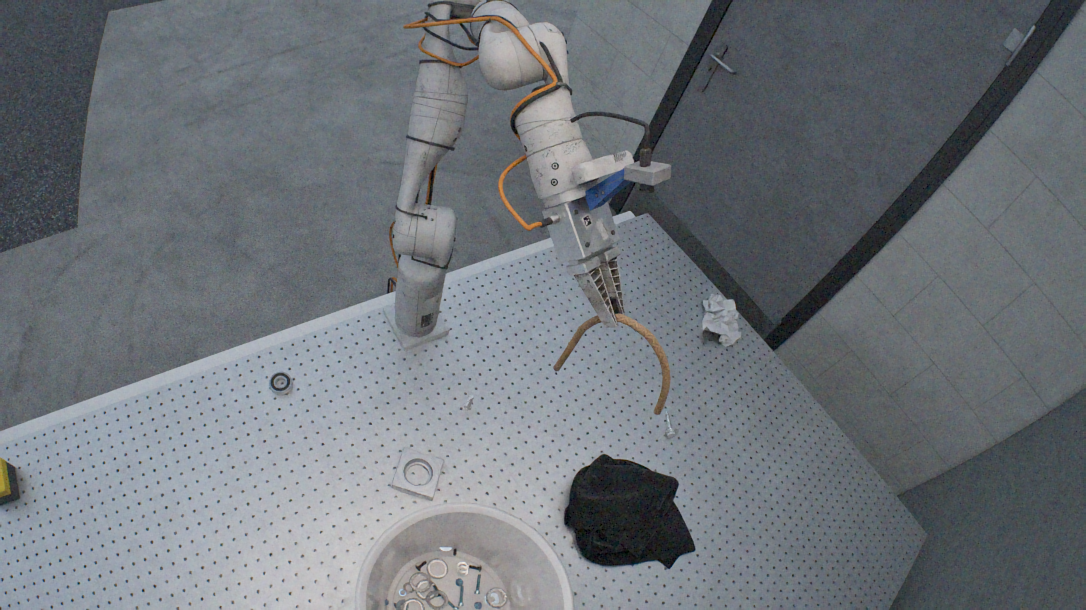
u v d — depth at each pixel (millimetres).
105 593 465
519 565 675
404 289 911
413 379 972
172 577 545
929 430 1636
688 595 831
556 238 580
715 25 1943
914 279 1593
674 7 2079
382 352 987
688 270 1462
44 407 1068
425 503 813
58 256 1413
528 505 874
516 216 543
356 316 1020
